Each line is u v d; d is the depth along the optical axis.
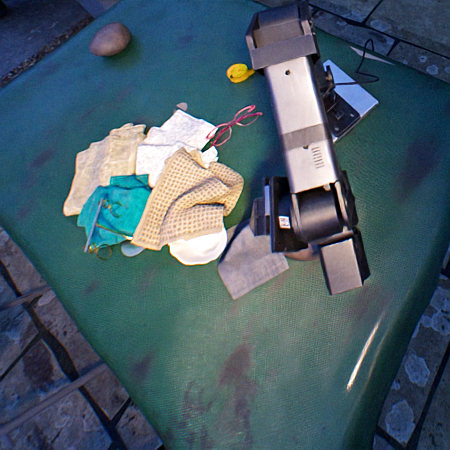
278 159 0.820
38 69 1.081
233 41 1.072
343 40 1.024
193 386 0.580
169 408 0.567
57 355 1.253
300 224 0.411
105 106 0.978
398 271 0.646
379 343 0.593
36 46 2.292
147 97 0.980
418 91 0.868
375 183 0.759
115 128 0.929
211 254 0.664
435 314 1.191
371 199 0.740
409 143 0.801
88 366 1.219
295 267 0.680
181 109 0.942
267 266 0.681
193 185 0.768
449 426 1.028
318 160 0.428
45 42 2.305
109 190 0.750
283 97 0.444
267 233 0.525
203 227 0.684
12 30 2.425
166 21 1.167
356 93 0.883
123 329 0.648
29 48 2.288
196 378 0.586
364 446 0.591
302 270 0.675
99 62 1.087
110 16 1.196
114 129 0.882
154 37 1.127
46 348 1.267
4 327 1.324
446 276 1.255
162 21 1.169
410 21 2.021
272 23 0.505
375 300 0.623
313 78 0.450
